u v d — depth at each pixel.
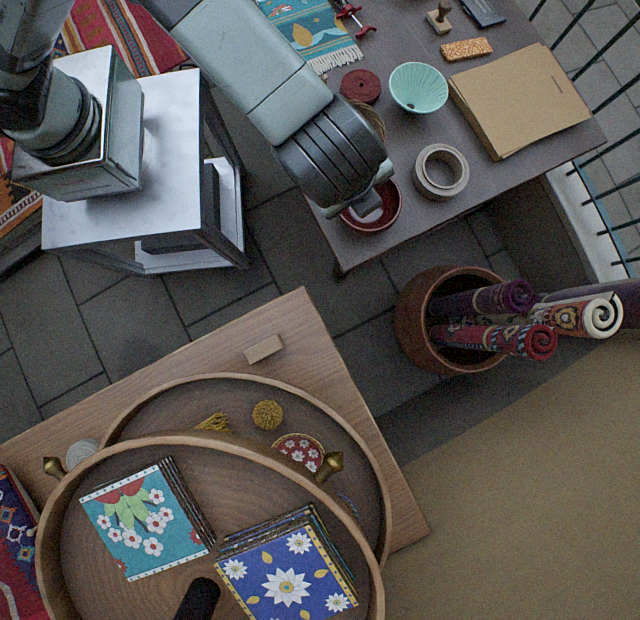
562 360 1.071
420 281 1.232
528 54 0.761
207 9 0.242
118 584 0.340
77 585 0.339
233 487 0.347
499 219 1.517
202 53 0.256
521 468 0.692
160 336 1.546
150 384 0.647
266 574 0.297
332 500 0.316
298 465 0.344
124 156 0.713
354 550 0.345
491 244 1.574
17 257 1.422
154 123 0.876
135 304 1.551
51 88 0.544
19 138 0.545
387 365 1.548
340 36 0.792
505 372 1.253
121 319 1.547
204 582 0.334
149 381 0.647
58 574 0.333
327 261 1.565
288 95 0.274
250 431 0.517
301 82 0.270
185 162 0.872
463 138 0.785
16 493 0.574
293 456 0.507
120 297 1.552
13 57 0.372
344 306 1.557
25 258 1.556
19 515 0.557
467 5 0.786
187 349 0.651
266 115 0.279
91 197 0.806
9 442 0.638
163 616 0.339
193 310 1.552
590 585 0.363
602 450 0.592
